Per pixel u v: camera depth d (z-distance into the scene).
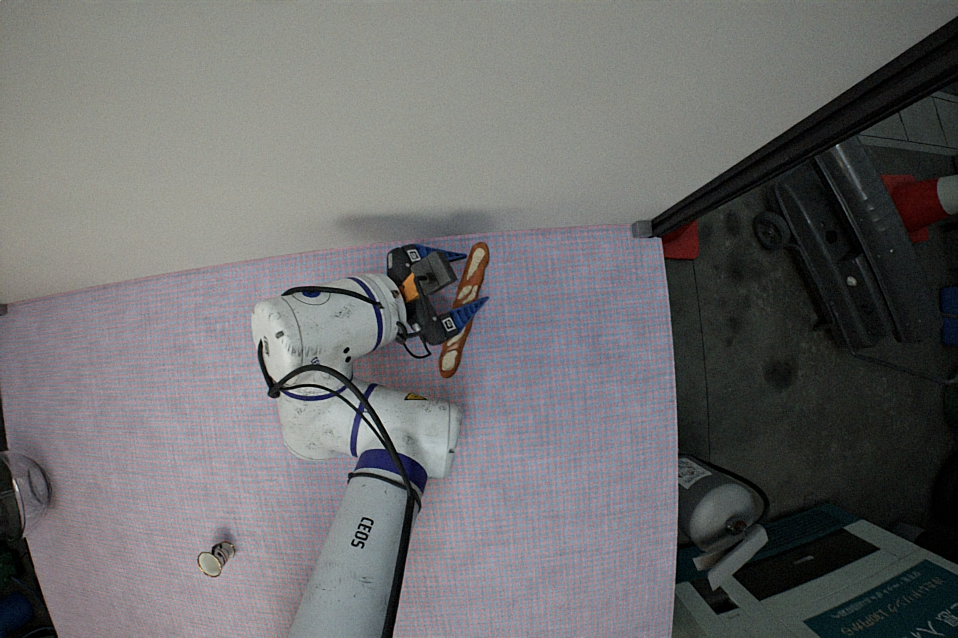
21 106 0.150
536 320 0.669
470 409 0.663
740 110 0.279
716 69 0.226
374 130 0.294
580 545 0.655
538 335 0.668
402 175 0.393
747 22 0.176
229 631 0.641
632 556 0.654
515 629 0.647
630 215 0.618
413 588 0.650
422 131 0.306
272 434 0.659
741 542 0.698
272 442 0.659
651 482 0.659
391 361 0.666
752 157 0.365
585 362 0.667
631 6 0.174
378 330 0.440
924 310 0.970
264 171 0.333
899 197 1.342
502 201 0.511
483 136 0.325
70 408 0.657
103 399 0.658
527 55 0.218
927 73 0.156
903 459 1.422
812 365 1.438
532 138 0.335
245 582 0.647
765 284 1.449
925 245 1.465
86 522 0.646
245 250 0.600
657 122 0.308
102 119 0.194
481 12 0.178
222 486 0.654
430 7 0.171
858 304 1.167
